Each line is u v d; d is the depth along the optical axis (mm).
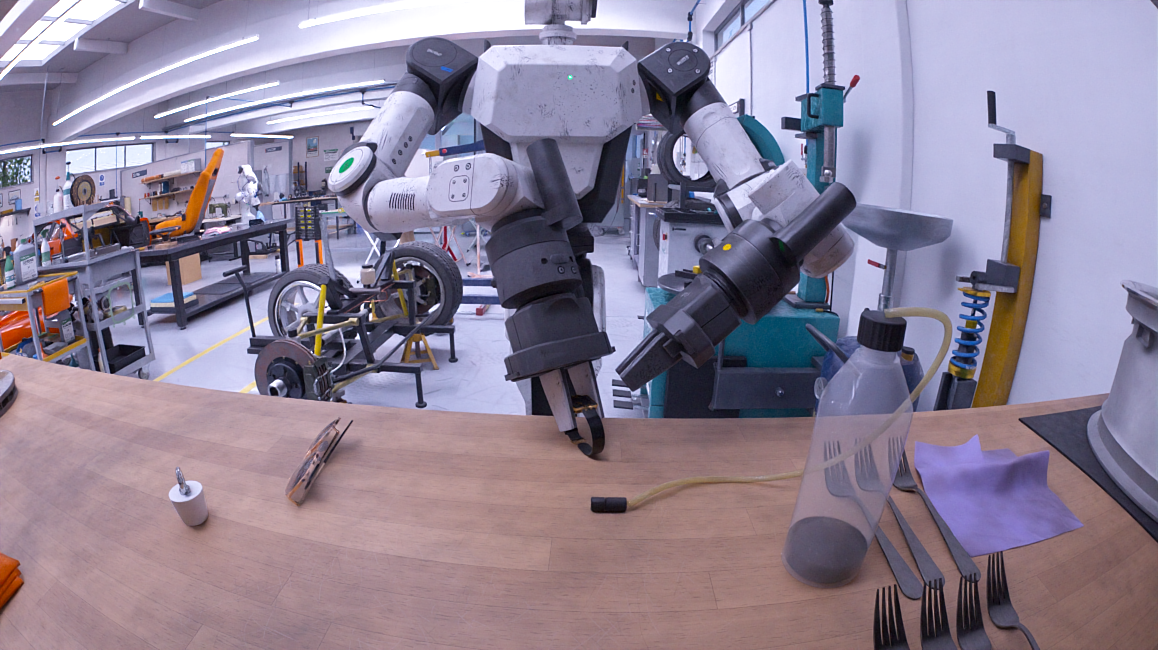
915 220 1202
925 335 1553
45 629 153
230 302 4712
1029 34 801
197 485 350
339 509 398
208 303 4123
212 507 367
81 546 257
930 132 1436
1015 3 810
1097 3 480
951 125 1302
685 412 2198
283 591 292
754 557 354
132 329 3713
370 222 639
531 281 499
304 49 5638
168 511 344
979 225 1220
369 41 5623
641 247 5361
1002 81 987
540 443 531
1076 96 689
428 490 439
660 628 291
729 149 769
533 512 417
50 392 511
